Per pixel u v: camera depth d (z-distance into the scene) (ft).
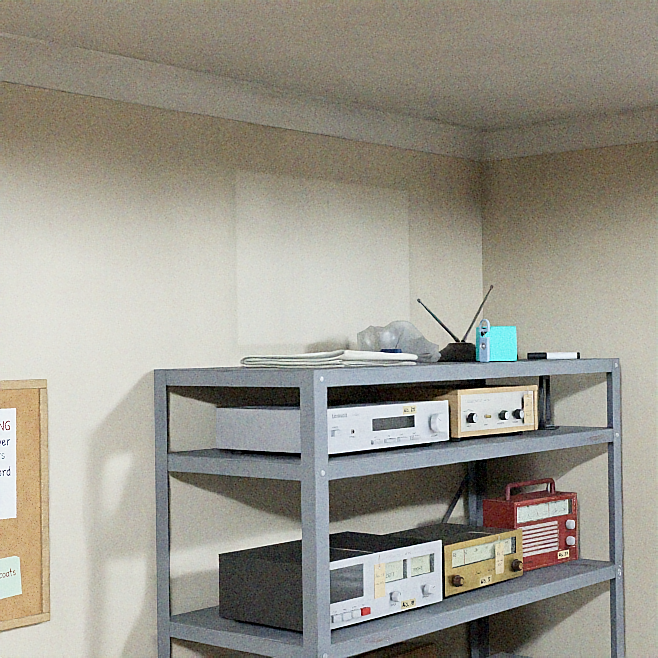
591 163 11.671
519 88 10.133
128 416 9.110
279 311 10.290
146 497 9.222
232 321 9.895
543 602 12.009
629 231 11.432
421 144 11.674
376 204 11.232
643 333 11.349
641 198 11.356
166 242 9.403
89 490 8.841
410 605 9.212
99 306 8.931
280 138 10.330
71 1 7.382
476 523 12.176
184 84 9.427
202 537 9.625
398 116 11.141
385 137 11.283
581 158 11.736
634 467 11.409
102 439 8.933
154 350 9.300
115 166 9.057
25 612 8.386
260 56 8.869
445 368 9.319
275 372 8.465
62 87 8.691
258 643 8.573
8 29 8.013
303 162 10.531
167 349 9.394
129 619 9.088
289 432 8.688
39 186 8.570
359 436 8.766
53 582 8.604
